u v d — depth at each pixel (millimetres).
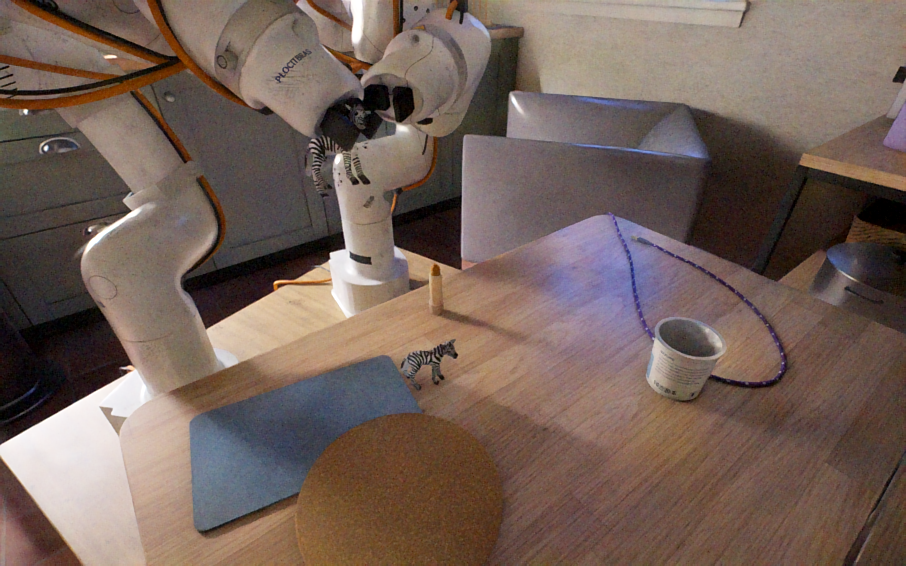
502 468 414
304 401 472
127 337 473
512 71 2365
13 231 1430
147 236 454
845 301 966
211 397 480
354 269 760
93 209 1532
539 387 495
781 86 1517
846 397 487
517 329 576
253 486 394
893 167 756
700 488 399
